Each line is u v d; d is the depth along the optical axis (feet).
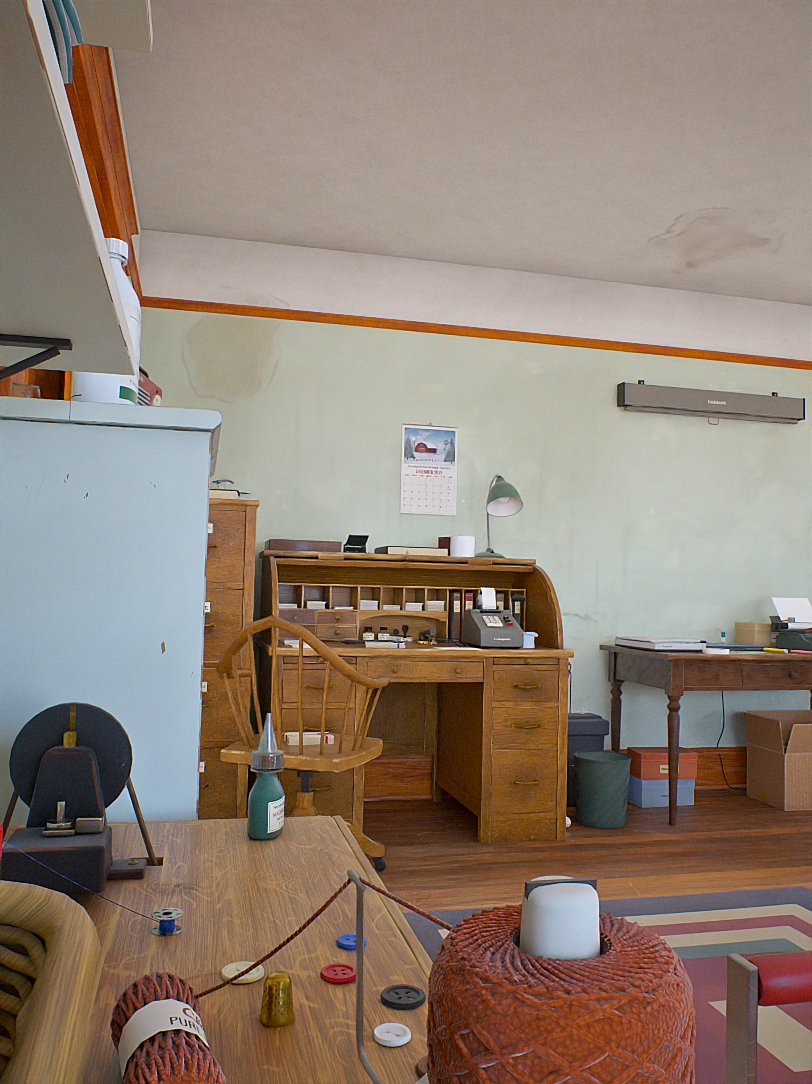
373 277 13.913
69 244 1.710
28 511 2.850
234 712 9.356
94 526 2.894
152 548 2.933
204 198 12.049
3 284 1.947
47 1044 0.653
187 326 13.212
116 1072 1.295
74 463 2.890
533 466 14.368
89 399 3.101
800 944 8.008
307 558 12.793
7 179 1.436
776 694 15.188
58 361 2.617
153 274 13.135
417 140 10.364
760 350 15.464
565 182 11.327
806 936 8.204
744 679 12.606
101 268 1.840
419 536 13.870
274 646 8.830
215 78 9.168
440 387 14.073
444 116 9.819
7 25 1.033
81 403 2.867
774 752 13.568
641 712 14.586
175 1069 1.084
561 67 8.830
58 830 2.042
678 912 8.801
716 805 13.535
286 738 9.628
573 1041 0.719
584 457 14.583
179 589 2.946
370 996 1.571
